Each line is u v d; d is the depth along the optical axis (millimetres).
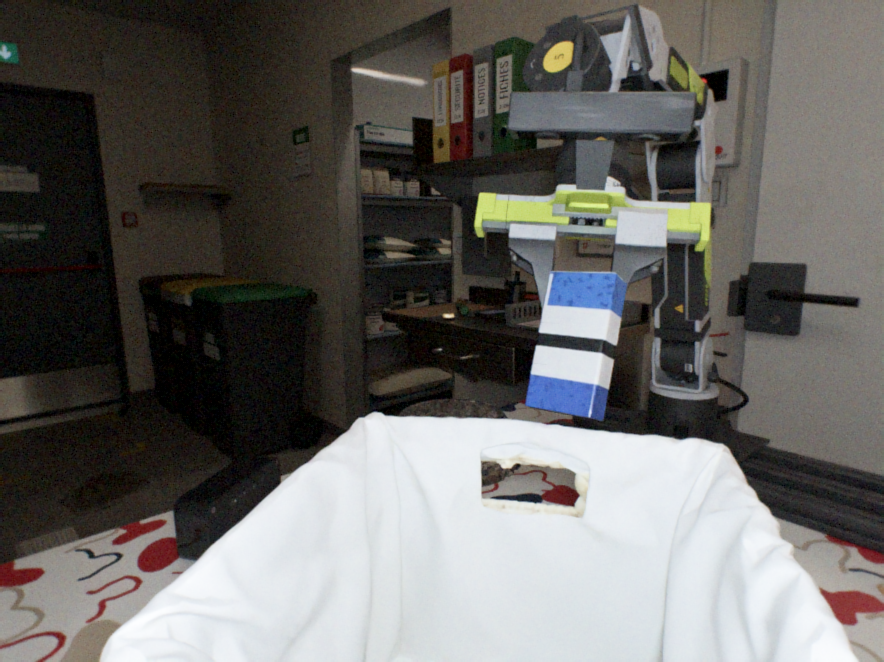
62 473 2869
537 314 1764
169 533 661
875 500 657
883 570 574
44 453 3133
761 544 259
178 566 596
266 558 280
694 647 300
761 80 1395
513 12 1950
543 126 393
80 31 3553
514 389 2185
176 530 589
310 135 3091
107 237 3806
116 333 3920
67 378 3802
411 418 420
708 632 292
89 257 3760
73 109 3625
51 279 3669
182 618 226
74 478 2809
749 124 1439
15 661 466
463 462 401
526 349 1596
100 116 3684
